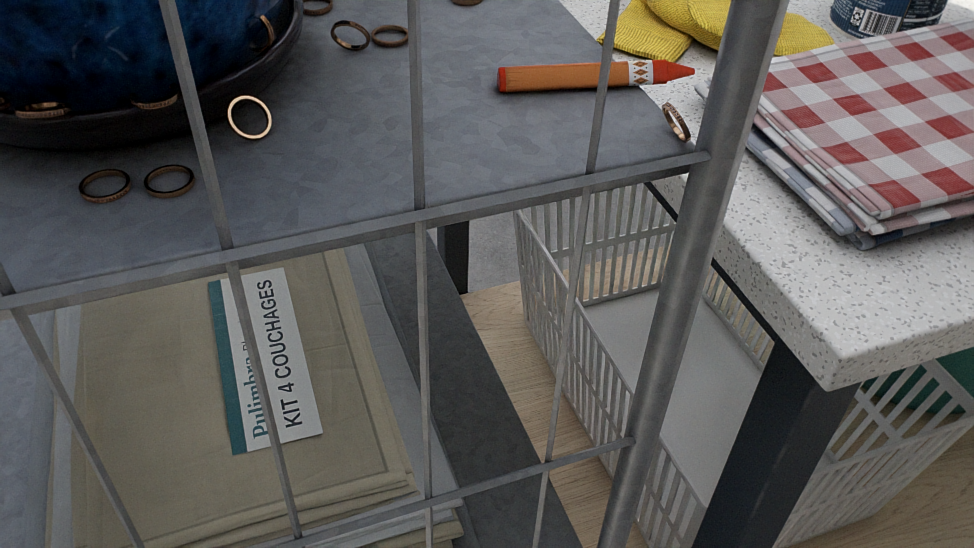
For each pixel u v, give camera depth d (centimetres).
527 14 47.0
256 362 35.0
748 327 136.4
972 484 121.2
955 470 122.8
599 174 34.5
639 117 39.7
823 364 46.7
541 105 40.2
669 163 35.4
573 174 36.3
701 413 128.6
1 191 34.3
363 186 35.2
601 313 143.6
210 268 32.6
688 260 39.9
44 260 31.4
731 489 65.7
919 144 54.5
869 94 58.9
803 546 113.3
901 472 104.5
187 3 31.9
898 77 60.5
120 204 33.9
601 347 105.5
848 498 105.0
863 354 45.5
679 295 41.5
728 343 139.3
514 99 40.5
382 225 32.0
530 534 67.5
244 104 39.5
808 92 58.9
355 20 45.9
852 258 50.8
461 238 138.4
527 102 40.4
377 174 35.9
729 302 140.2
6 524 66.9
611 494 56.1
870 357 46.0
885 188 50.7
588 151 33.9
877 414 113.2
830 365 46.2
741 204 54.4
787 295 48.5
